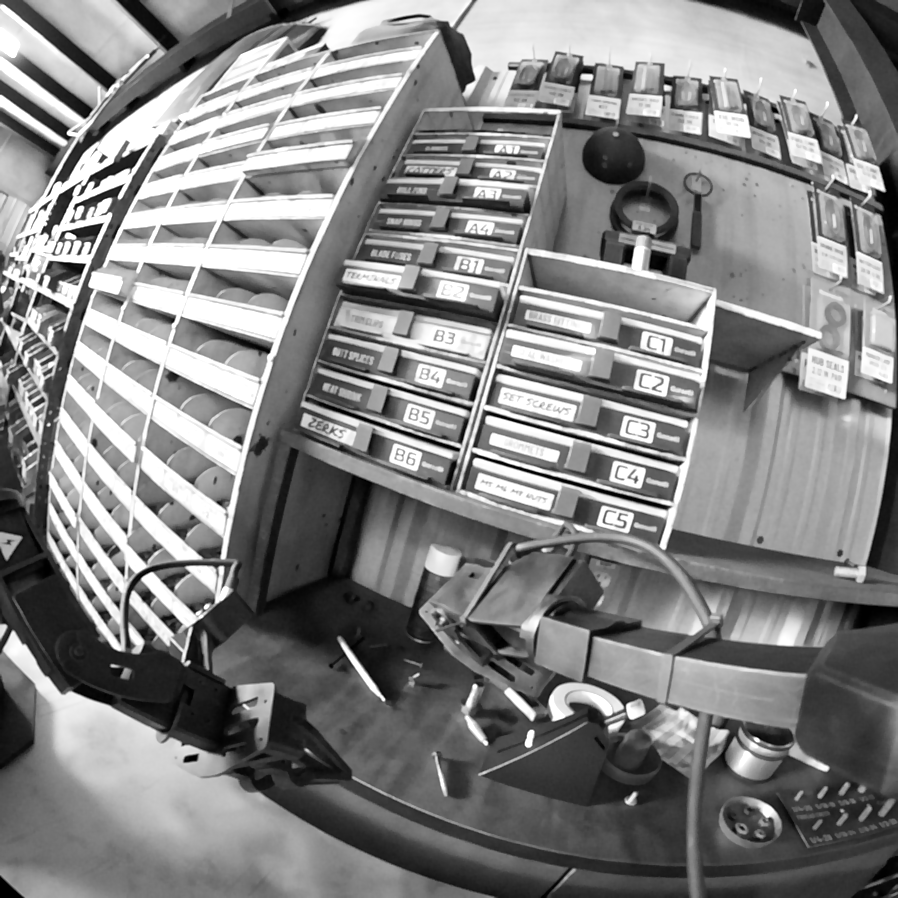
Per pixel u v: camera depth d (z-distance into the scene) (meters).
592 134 0.743
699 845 0.064
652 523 0.407
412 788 0.256
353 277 0.529
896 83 0.485
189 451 0.568
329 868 0.148
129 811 0.105
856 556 0.518
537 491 0.445
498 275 0.514
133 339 0.624
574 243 0.767
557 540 0.242
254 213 0.584
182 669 0.150
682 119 0.745
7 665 0.136
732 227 0.688
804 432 0.613
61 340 0.751
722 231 0.692
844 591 0.291
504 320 0.511
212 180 0.662
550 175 0.580
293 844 0.162
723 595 0.572
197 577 0.465
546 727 0.336
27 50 1.312
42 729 0.113
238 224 0.618
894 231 0.618
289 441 0.510
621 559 0.380
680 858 0.156
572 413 0.454
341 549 0.742
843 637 0.078
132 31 1.784
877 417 0.562
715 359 0.642
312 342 0.566
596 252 0.751
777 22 0.969
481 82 0.982
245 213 0.592
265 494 0.526
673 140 0.747
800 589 0.312
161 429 0.585
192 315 0.573
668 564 0.183
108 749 0.153
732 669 0.089
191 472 0.578
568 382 0.460
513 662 0.304
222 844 0.128
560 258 0.495
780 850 0.121
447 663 0.536
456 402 0.510
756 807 0.202
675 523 0.650
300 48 1.569
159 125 0.915
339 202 0.531
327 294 0.571
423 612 0.349
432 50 0.599
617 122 0.748
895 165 0.568
